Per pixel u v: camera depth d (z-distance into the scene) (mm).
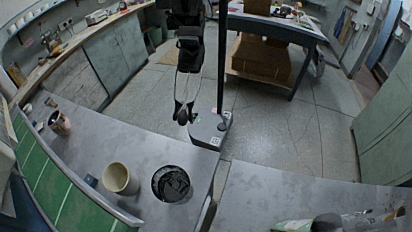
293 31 958
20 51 567
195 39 278
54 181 247
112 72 1447
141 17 2185
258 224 315
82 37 978
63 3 814
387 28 1279
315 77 1826
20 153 277
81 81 1095
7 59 437
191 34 274
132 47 1620
